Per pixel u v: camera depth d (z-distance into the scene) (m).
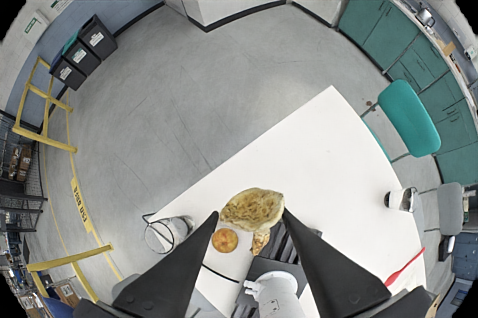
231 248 0.375
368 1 0.755
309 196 0.448
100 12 1.124
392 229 0.397
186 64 1.439
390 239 0.390
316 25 1.490
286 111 1.282
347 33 1.336
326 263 0.060
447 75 0.455
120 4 1.263
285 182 0.460
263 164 0.473
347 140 0.470
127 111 1.387
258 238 0.144
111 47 1.550
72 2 0.562
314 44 1.419
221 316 0.983
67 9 0.586
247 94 1.329
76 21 0.903
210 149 1.259
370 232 0.407
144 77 1.454
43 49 0.697
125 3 1.309
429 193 1.021
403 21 0.586
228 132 1.275
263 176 0.466
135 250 1.132
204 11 1.234
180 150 1.272
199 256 0.083
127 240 1.152
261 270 0.373
